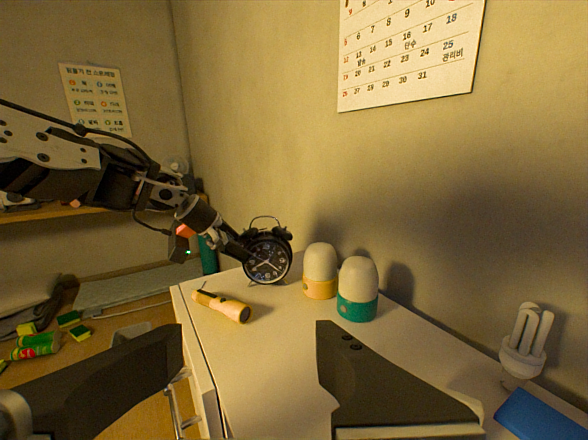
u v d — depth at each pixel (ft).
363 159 1.867
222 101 4.211
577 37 0.898
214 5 3.772
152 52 6.202
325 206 2.355
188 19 5.073
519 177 1.119
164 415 3.376
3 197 4.606
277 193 3.123
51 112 5.498
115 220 6.666
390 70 1.531
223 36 3.687
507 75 1.088
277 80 2.663
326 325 0.457
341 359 0.360
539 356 0.944
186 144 7.141
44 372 4.010
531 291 1.154
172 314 5.444
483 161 1.226
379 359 0.338
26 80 5.170
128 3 5.728
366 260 1.455
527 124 1.063
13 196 4.625
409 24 1.383
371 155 1.798
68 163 0.910
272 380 1.112
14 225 5.619
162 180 1.344
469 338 1.437
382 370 0.313
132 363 0.370
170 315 5.412
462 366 1.170
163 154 6.893
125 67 5.995
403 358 1.221
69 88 5.546
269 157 3.132
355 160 1.936
